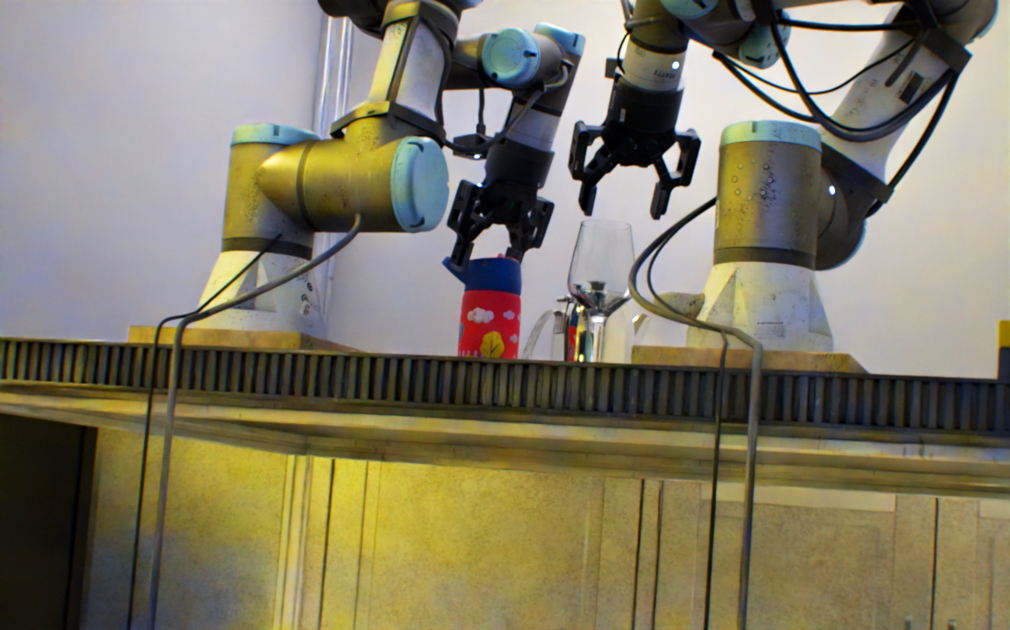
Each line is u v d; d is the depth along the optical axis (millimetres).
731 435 1362
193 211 2213
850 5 2343
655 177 2400
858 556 2522
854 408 1294
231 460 2863
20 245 1849
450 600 2708
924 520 2498
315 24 2546
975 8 1509
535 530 2681
